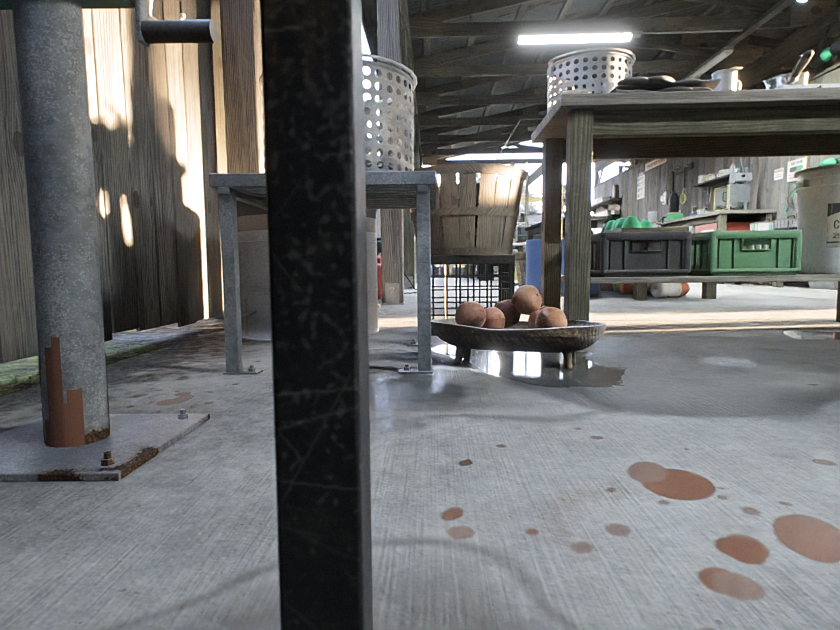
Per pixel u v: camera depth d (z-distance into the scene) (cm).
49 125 69.8
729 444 74.7
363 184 20.4
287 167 18.2
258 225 181.3
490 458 69.9
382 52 344.6
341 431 19.0
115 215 161.8
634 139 220.8
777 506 55.7
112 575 44.3
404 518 53.5
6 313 120.9
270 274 18.6
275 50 17.9
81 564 46.0
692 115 180.0
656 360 140.3
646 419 87.0
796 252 185.8
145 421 85.1
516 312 141.4
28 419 90.9
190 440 78.6
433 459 69.8
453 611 39.1
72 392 73.0
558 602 40.1
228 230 124.4
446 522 52.6
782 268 186.2
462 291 538.7
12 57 123.6
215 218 236.1
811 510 54.7
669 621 37.9
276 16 17.8
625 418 87.6
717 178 742.6
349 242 18.4
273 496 59.0
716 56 658.8
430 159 1378.7
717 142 220.1
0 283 119.3
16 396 107.6
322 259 18.5
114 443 74.5
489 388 109.9
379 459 70.0
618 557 46.1
